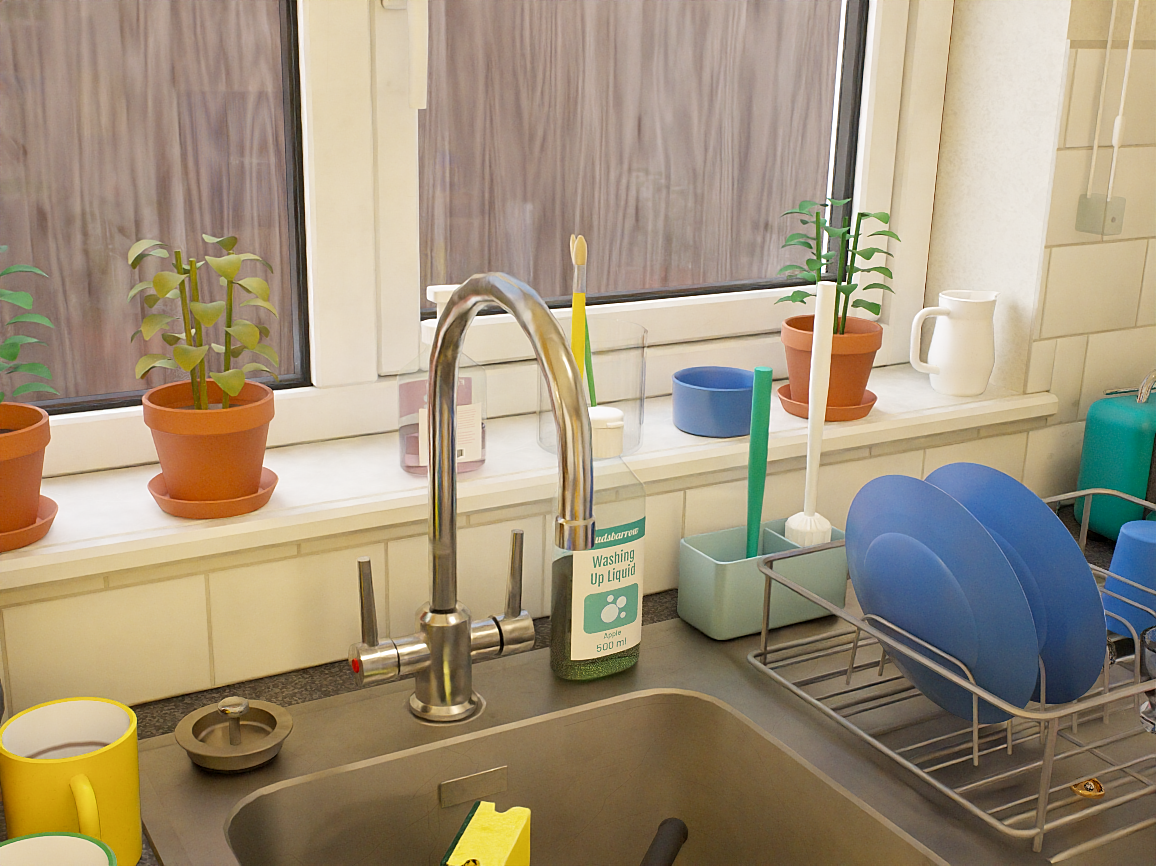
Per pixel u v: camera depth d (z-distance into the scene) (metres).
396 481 1.179
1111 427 1.423
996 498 1.027
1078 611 0.995
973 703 0.993
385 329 1.295
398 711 1.085
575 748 1.104
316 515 1.103
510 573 1.090
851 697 1.137
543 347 0.853
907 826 0.947
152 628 1.076
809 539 1.257
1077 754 1.057
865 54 1.507
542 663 1.170
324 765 1.005
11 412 1.058
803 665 1.191
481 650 1.082
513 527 1.217
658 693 1.130
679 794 1.149
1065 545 0.988
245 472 1.089
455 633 1.056
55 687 1.050
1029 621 0.950
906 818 0.956
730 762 1.108
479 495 1.169
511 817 0.979
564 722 1.093
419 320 1.314
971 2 1.499
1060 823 0.931
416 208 1.279
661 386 1.456
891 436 1.390
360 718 1.073
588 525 0.855
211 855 0.897
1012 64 1.461
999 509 1.025
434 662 1.061
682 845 1.158
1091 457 1.452
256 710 1.039
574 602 1.112
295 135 1.214
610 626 1.130
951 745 1.059
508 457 1.249
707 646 1.209
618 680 1.143
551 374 0.846
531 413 1.390
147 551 1.038
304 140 1.210
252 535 1.077
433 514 1.038
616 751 1.126
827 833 1.009
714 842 1.137
